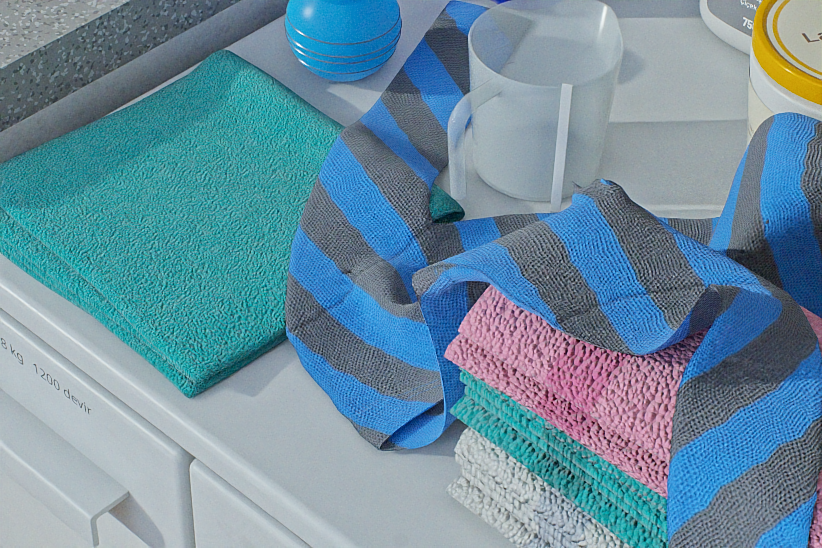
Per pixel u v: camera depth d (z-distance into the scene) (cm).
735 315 74.2
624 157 106.5
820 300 94.7
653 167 105.9
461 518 86.9
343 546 85.8
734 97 110.8
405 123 107.9
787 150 92.1
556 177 101.2
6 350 100.7
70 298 96.6
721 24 113.6
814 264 93.3
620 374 76.0
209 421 91.0
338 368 93.4
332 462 89.2
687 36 115.2
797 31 97.6
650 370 76.1
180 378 92.4
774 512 71.0
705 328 78.1
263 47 113.5
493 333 78.0
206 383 92.4
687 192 104.4
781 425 73.7
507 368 79.4
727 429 73.5
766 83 96.9
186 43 113.4
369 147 102.9
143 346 93.8
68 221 99.7
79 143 104.5
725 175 105.5
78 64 107.4
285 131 105.2
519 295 77.6
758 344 75.7
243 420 91.1
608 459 76.4
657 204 103.6
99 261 97.4
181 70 114.3
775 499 71.3
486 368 79.5
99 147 104.3
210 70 109.1
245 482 89.2
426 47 113.4
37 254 98.2
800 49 96.4
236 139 105.3
